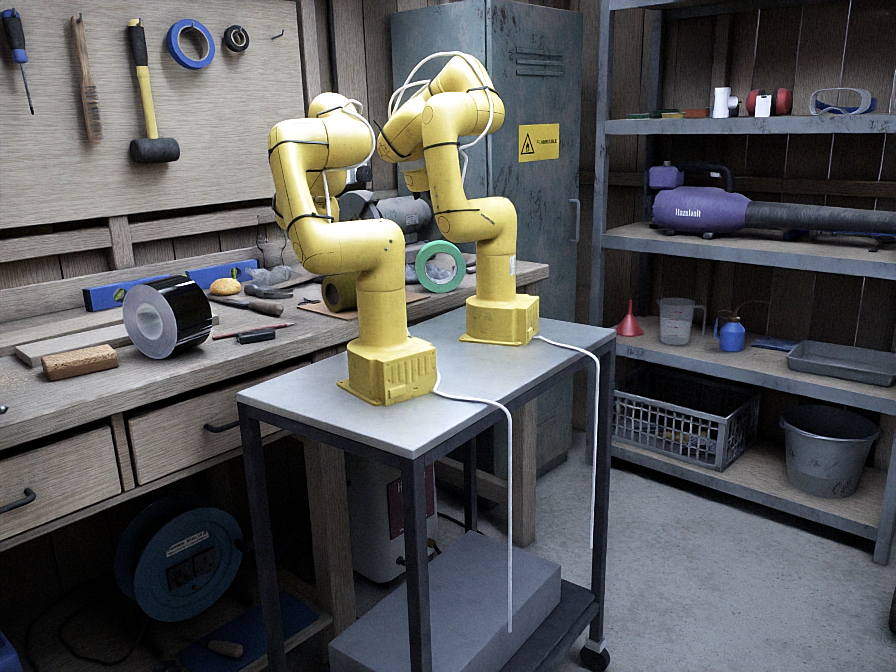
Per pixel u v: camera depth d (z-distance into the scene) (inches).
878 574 80.87
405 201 80.66
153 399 46.74
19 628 64.15
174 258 74.52
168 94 68.39
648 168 95.42
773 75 94.20
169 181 69.98
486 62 79.70
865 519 83.57
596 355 56.14
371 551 78.34
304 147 44.49
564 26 88.04
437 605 58.63
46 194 61.99
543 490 100.91
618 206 113.78
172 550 60.45
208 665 58.97
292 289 67.08
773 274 100.47
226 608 66.03
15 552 67.59
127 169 66.76
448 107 50.46
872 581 79.71
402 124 56.84
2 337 54.08
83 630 63.67
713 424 111.50
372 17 87.85
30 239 62.25
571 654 70.20
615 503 97.04
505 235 54.36
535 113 86.77
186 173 71.13
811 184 92.61
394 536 78.41
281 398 45.98
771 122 79.41
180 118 69.68
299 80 78.96
